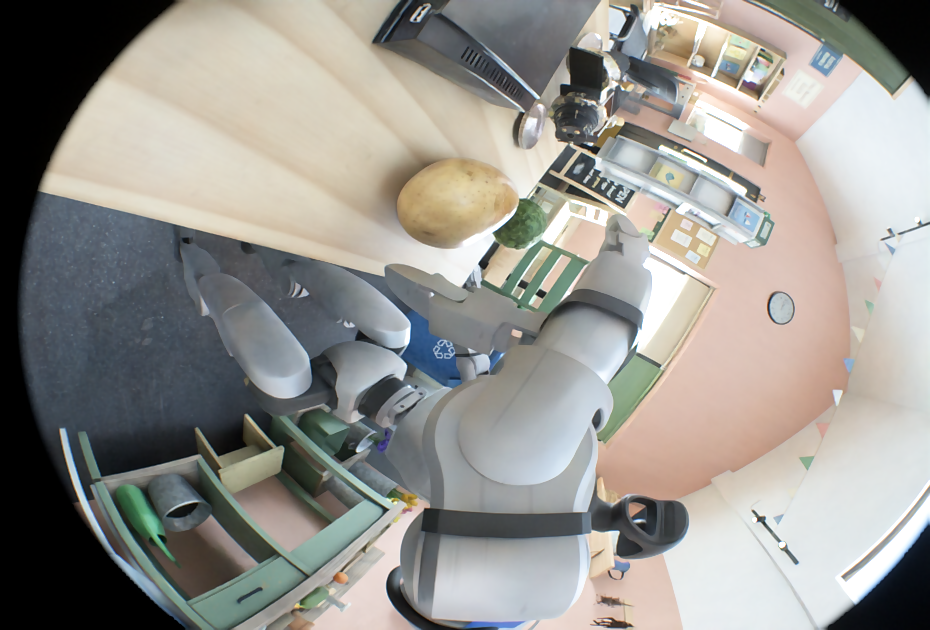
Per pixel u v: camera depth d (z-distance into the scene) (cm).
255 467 82.5
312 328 122.1
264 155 8.2
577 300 11.7
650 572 141.1
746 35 112.3
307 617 35.2
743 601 59.7
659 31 178.9
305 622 29.0
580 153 250.5
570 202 256.2
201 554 32.3
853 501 71.8
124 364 36.0
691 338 269.5
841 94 89.7
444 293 14.3
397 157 15.1
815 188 230.0
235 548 50.3
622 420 287.8
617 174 150.6
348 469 138.9
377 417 38.6
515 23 8.9
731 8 85.4
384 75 9.8
